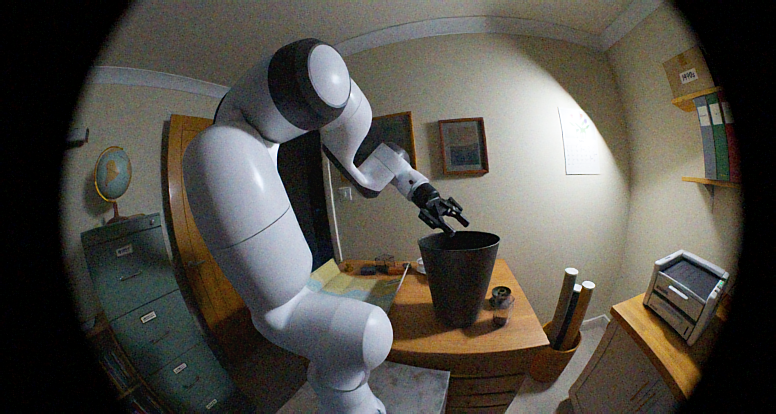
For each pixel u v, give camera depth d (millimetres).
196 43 419
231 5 338
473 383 479
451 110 1012
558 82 800
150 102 407
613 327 389
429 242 689
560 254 974
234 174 119
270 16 559
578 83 753
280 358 1108
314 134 3215
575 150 852
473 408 504
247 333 1110
